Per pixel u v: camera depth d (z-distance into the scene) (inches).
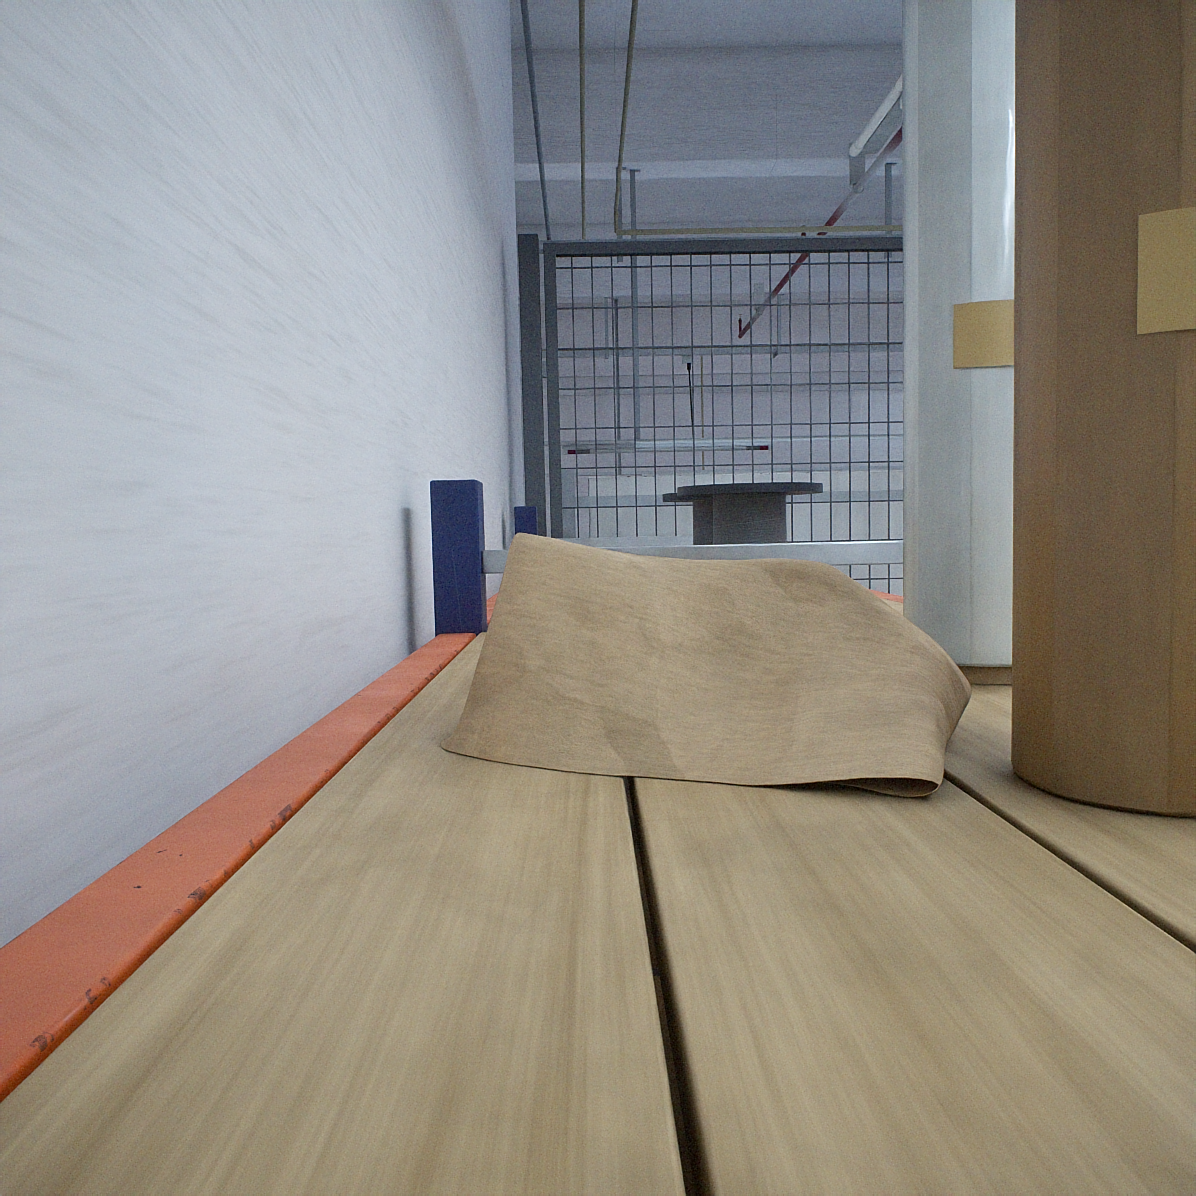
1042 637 14.70
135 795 16.22
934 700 16.83
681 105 218.12
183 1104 7.21
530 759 17.35
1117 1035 7.83
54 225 14.12
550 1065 7.63
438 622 40.63
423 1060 7.74
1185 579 13.18
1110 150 13.29
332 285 29.91
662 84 217.71
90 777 14.77
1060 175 13.93
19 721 12.97
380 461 36.35
